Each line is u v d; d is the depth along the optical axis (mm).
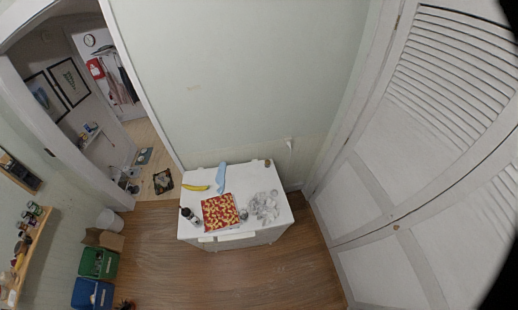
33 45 773
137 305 938
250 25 585
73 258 940
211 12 531
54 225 878
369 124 738
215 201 932
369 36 586
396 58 481
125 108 3229
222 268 1229
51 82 1032
